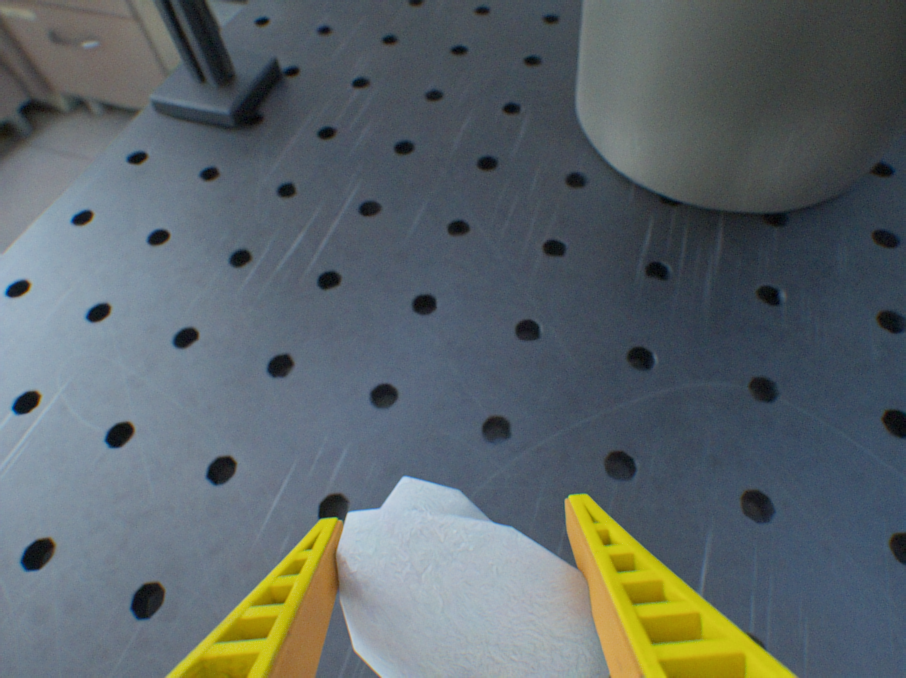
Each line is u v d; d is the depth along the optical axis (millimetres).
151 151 341
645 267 275
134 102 1507
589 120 311
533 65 379
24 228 1433
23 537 220
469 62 373
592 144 319
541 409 237
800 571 199
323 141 338
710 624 84
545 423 234
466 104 349
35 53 1482
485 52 378
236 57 369
